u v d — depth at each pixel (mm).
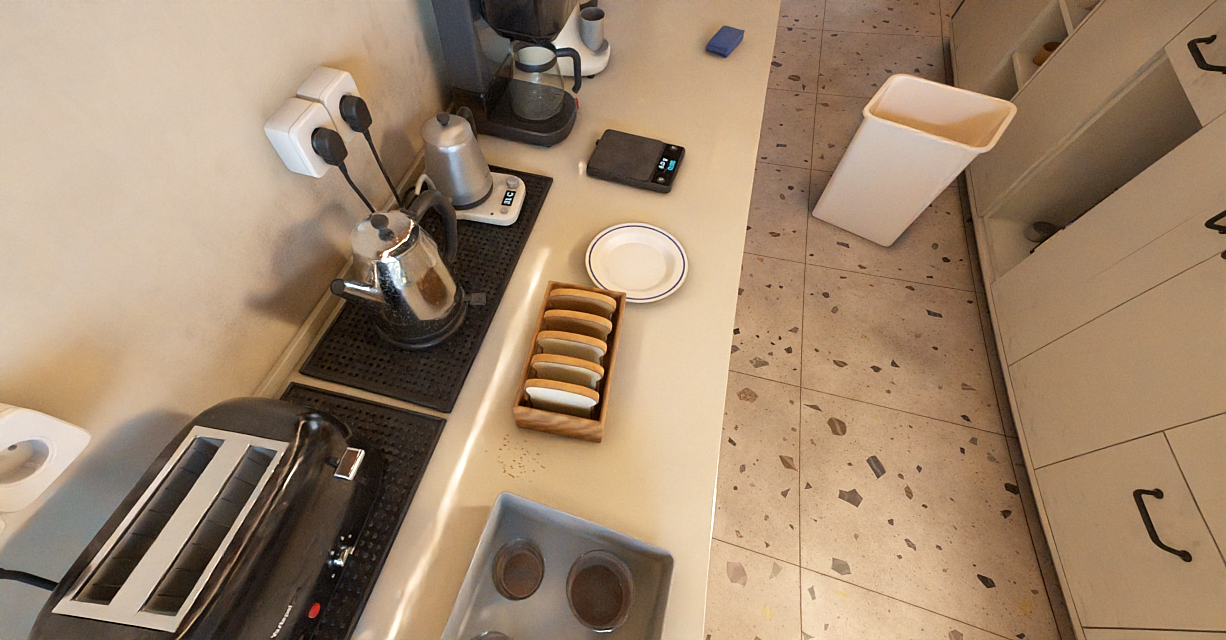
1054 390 1563
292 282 823
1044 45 2186
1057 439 1519
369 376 836
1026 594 1490
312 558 594
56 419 520
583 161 1140
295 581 573
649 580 677
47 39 494
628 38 1402
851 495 1617
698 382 837
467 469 760
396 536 711
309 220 829
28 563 582
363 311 914
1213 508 1173
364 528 715
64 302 542
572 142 1175
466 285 946
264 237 750
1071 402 1505
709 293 937
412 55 1017
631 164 1094
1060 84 1906
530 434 789
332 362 855
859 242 2183
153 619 481
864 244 2177
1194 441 1226
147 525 542
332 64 813
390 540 700
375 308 753
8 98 478
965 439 1718
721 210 1052
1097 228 1579
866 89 2745
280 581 549
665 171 1086
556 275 963
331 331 891
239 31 656
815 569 1506
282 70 725
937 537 1559
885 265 2114
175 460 556
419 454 769
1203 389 1234
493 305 920
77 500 605
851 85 2768
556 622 653
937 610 1462
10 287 503
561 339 752
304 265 841
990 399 1795
